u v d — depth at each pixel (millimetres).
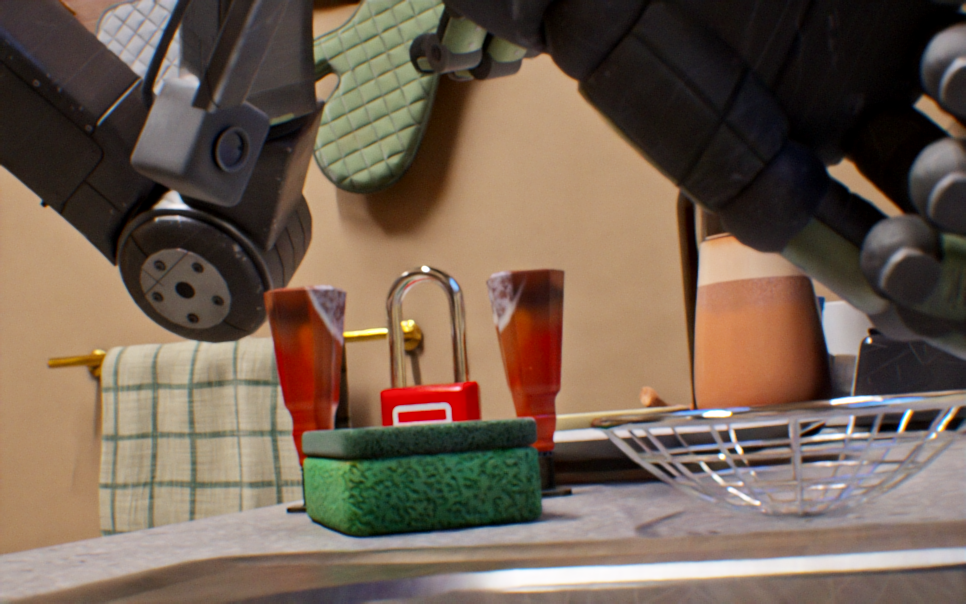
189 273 674
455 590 235
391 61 1455
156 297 688
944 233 191
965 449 546
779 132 233
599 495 455
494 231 1468
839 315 1019
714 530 302
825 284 241
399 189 1507
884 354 712
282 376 473
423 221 1495
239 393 1456
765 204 232
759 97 234
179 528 429
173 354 1490
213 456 1469
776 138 232
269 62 614
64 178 675
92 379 1613
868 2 230
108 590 233
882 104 240
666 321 1402
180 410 1474
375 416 1494
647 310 1409
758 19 235
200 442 1467
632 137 239
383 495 353
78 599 223
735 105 231
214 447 1470
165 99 317
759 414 275
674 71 230
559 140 1453
